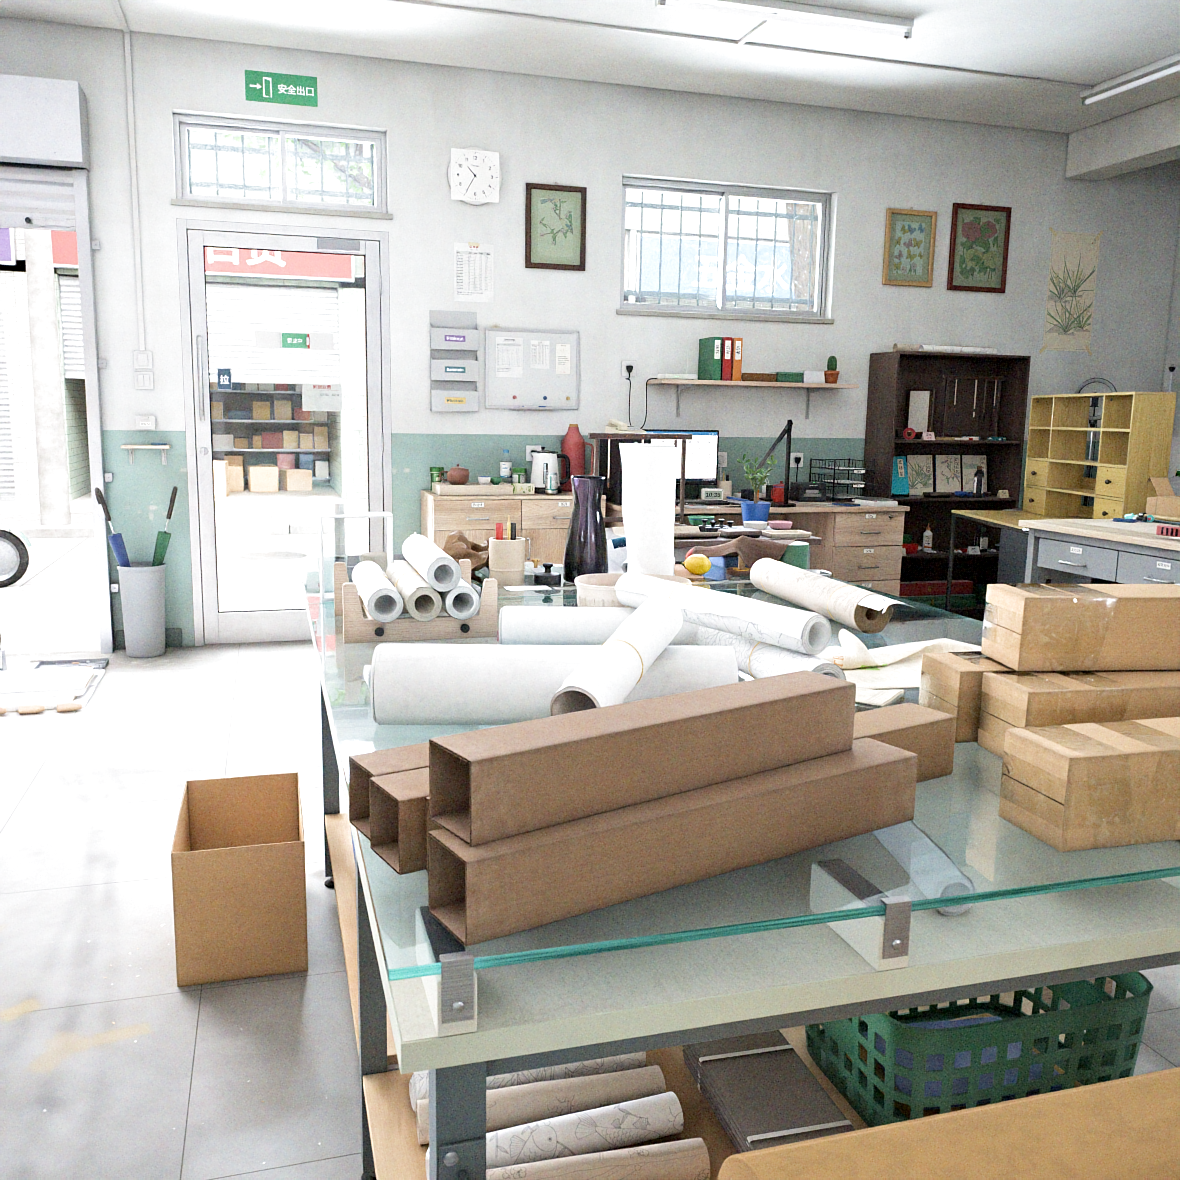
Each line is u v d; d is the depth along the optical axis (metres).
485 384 5.697
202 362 5.294
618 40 4.997
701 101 5.797
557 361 5.790
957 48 5.029
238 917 2.267
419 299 5.540
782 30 4.833
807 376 6.061
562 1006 0.833
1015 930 0.969
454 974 0.781
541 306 5.727
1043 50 5.037
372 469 5.612
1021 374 6.358
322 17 4.767
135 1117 1.841
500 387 5.725
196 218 5.181
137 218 5.096
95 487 5.166
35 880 2.753
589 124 5.646
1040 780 1.020
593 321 5.821
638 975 0.881
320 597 2.290
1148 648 1.318
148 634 5.205
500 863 0.806
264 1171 1.715
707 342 5.885
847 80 5.531
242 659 5.222
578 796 0.869
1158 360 6.925
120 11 4.697
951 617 2.179
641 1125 1.478
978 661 1.362
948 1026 1.743
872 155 6.131
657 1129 1.485
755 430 6.196
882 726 1.154
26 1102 1.875
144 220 5.118
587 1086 1.539
